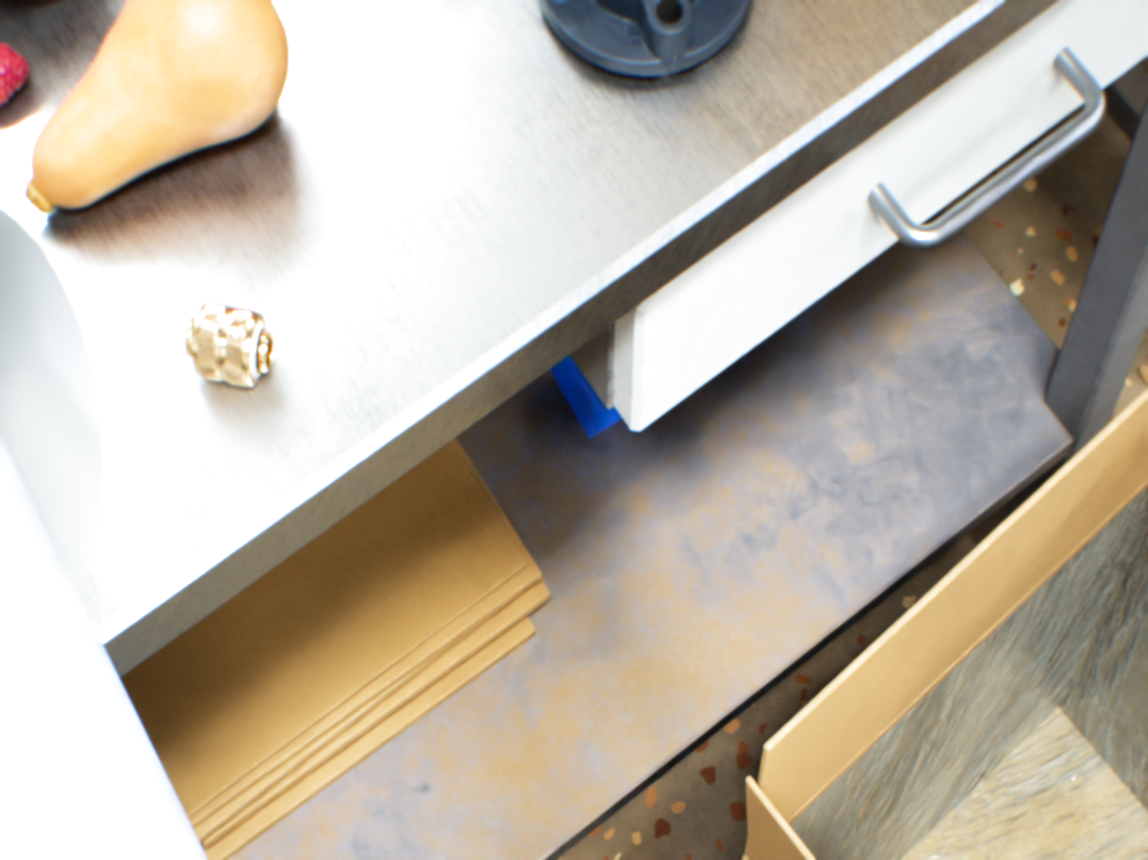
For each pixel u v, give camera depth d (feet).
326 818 4.442
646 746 4.507
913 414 4.816
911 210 3.230
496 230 2.693
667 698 4.549
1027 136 3.323
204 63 2.572
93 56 2.791
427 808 4.452
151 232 2.688
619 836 5.205
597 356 3.089
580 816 4.447
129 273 2.665
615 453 4.774
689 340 3.040
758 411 4.817
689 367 3.104
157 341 2.628
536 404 4.821
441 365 2.618
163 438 2.577
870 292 4.938
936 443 4.788
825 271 3.180
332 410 2.593
